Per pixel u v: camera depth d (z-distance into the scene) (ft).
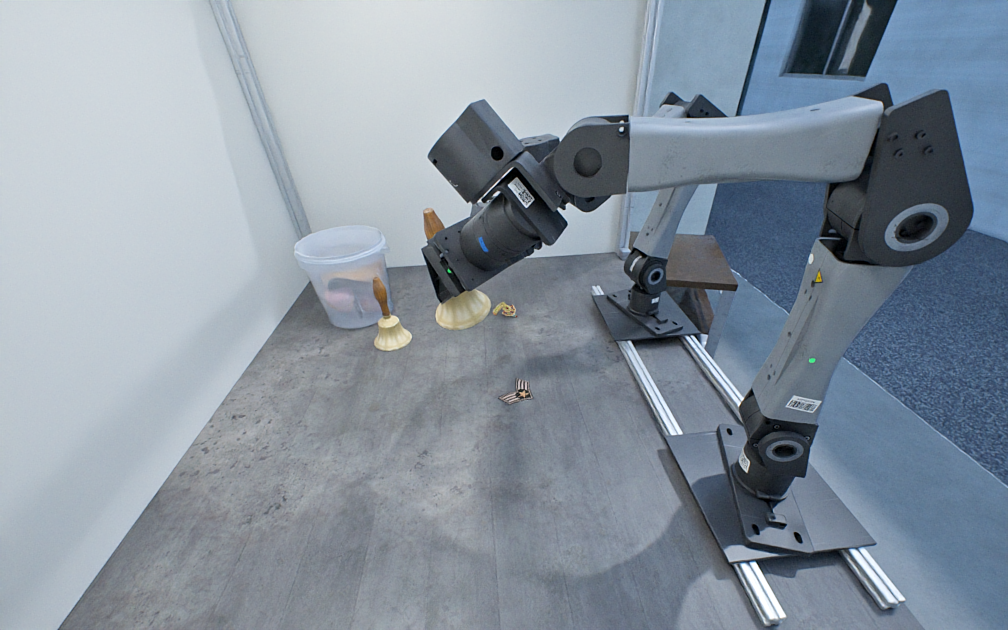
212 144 2.501
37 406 1.437
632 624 1.413
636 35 3.016
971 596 3.682
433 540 1.678
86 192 1.679
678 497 1.812
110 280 1.753
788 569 1.550
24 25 1.495
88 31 1.745
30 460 1.402
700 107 2.065
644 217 9.759
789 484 1.617
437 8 2.800
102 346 1.694
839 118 0.893
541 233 1.211
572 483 1.885
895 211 0.942
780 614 1.371
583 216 3.814
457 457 2.024
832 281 1.115
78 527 1.541
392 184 3.456
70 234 1.600
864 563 1.499
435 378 2.529
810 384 1.311
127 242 1.852
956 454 4.959
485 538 1.679
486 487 1.878
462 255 1.420
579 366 2.591
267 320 2.955
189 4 2.396
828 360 1.246
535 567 1.579
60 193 1.575
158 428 1.938
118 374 1.755
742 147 0.960
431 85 3.063
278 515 1.788
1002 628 3.475
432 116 3.186
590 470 1.941
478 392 2.413
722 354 6.708
